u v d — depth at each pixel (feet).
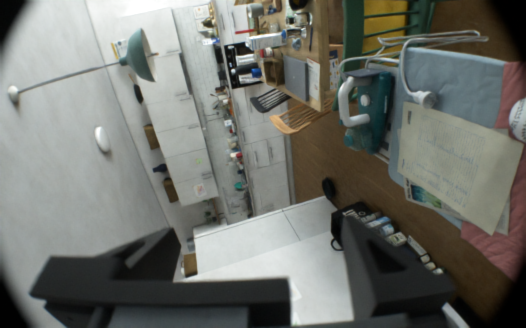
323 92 4.357
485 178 1.435
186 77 11.647
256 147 13.395
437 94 1.662
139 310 0.218
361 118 2.330
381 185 7.140
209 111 13.720
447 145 1.683
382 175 6.983
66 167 6.321
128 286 0.231
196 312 0.214
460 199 1.665
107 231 7.765
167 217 15.938
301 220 9.911
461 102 1.494
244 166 13.817
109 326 0.205
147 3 10.690
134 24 10.061
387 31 2.746
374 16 2.535
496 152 1.323
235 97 11.906
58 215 5.449
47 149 5.620
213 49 12.400
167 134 12.569
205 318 0.209
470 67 1.362
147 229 11.859
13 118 4.521
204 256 8.995
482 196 1.481
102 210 7.822
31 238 4.321
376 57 2.182
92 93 9.195
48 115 5.943
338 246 8.323
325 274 7.468
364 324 0.207
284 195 15.405
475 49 3.560
